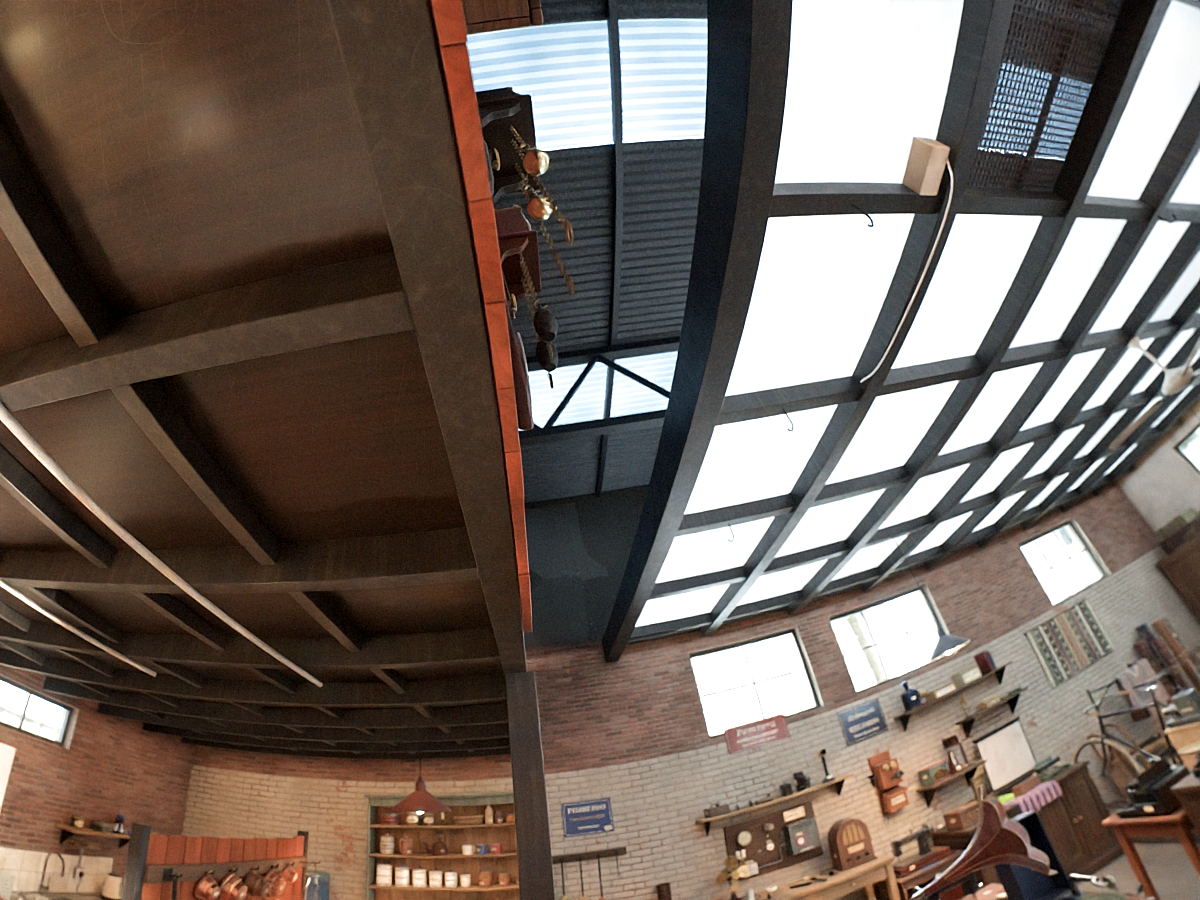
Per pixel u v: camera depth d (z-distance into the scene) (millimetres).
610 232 3259
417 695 1849
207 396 730
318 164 489
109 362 549
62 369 555
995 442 2186
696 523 2543
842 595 3861
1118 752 1440
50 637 1609
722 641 3954
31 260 485
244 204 517
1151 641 1810
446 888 2810
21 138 425
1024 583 3047
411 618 1364
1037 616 2761
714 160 1196
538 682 4131
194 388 718
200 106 433
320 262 575
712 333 1466
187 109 433
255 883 1620
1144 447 2451
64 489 925
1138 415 1968
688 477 2016
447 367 565
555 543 5144
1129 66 550
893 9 806
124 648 1545
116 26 359
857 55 935
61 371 556
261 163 484
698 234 1423
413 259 467
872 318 1614
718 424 1920
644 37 2306
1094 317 1325
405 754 3646
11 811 1979
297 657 1451
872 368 1683
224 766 3934
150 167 475
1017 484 2557
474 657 1361
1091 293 1309
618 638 3569
